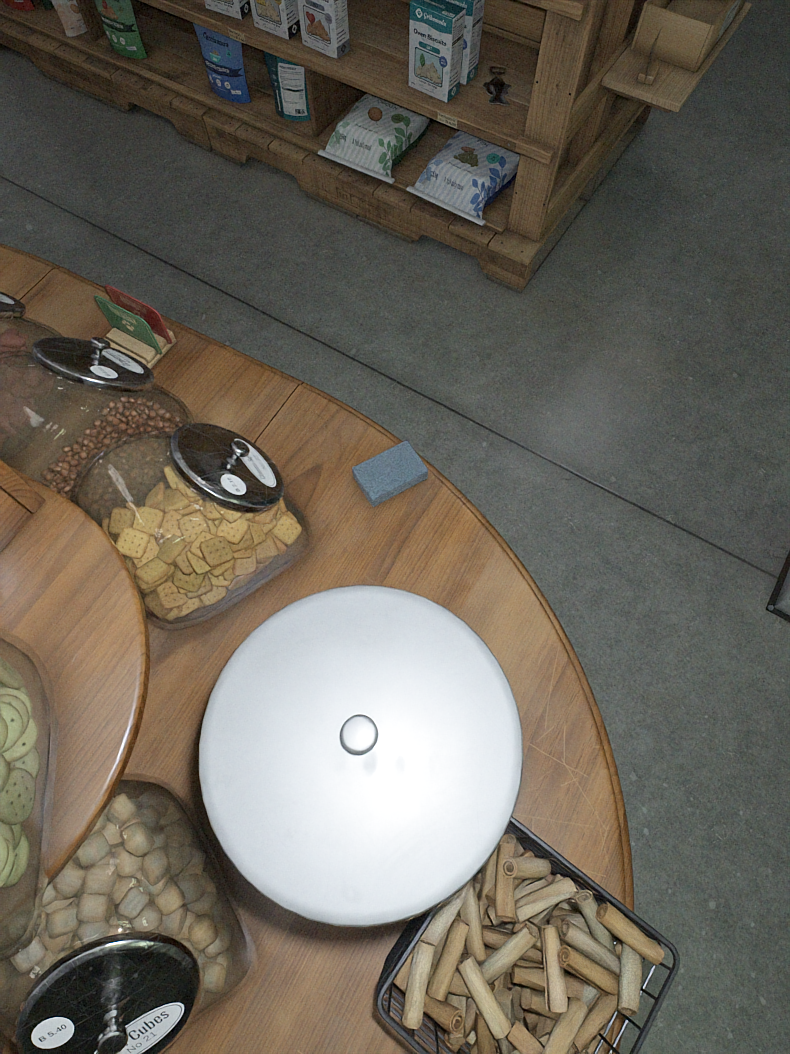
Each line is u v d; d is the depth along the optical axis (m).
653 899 1.364
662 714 1.521
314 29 1.827
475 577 0.860
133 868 0.592
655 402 1.891
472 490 1.771
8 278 1.084
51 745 0.539
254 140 2.176
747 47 2.611
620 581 1.660
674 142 2.370
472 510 0.909
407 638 0.444
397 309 2.041
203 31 2.090
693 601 1.637
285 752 0.413
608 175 2.297
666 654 1.581
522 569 0.872
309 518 0.897
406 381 1.924
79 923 0.580
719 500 1.756
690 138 2.379
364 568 0.866
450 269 2.111
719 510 1.744
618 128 2.130
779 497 1.760
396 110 2.048
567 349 1.973
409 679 0.432
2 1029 0.658
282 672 0.435
